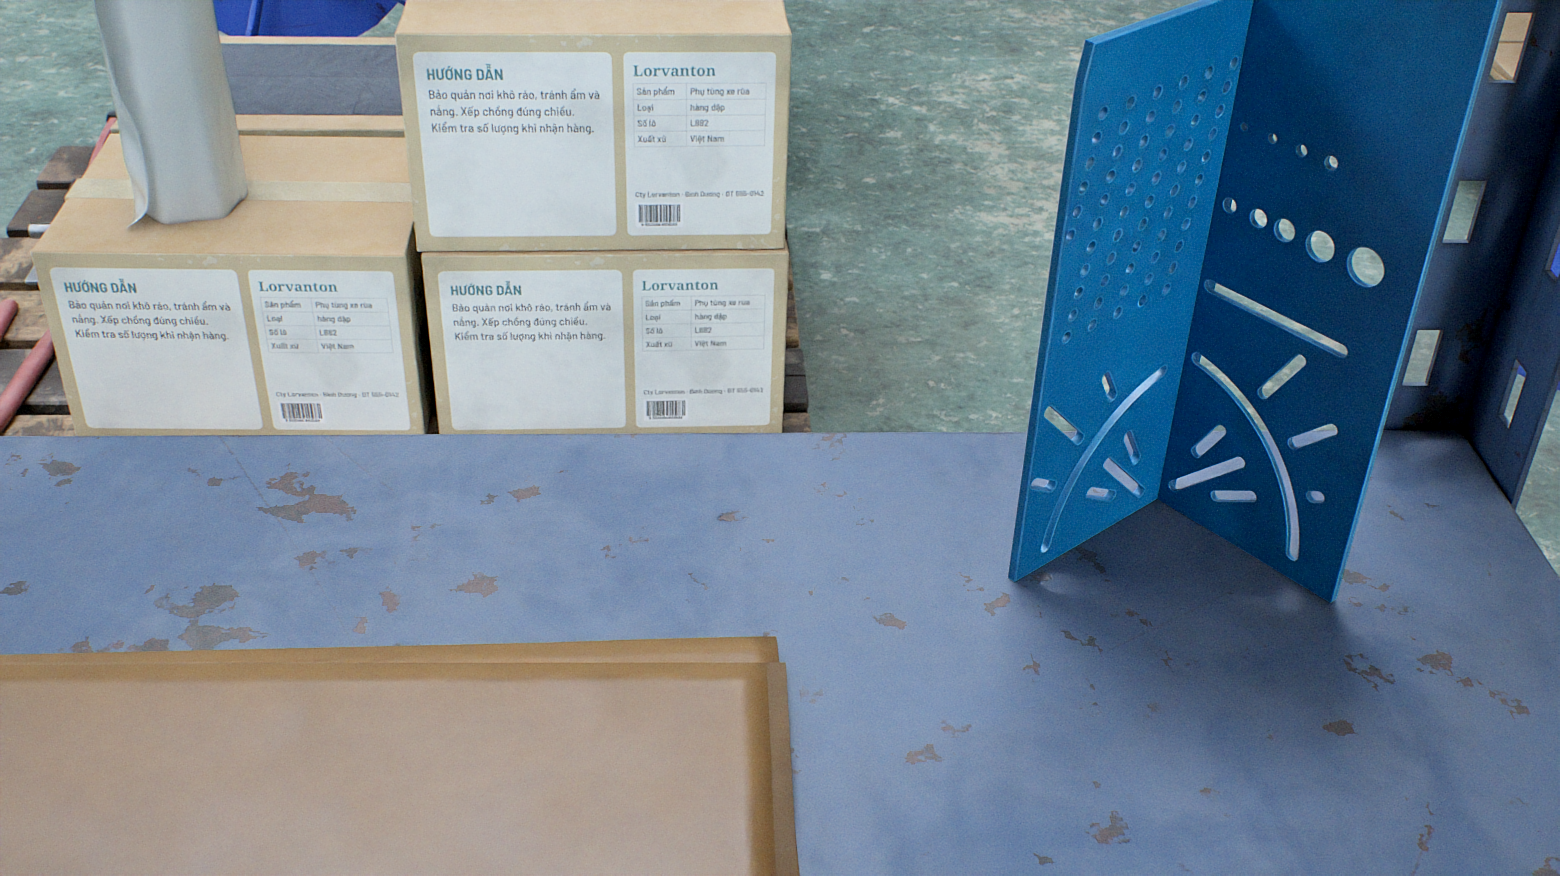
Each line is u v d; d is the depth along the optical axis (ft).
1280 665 1.473
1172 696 1.437
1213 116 1.417
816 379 7.864
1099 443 1.539
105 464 1.659
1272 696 1.441
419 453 1.689
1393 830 1.322
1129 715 1.417
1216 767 1.371
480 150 5.927
